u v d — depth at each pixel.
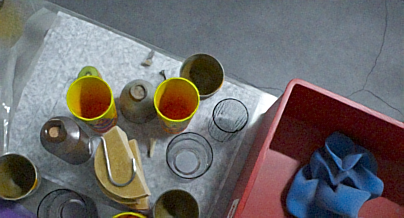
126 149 0.606
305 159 0.725
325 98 0.605
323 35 1.660
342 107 0.609
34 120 0.730
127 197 0.591
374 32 1.666
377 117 0.590
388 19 1.678
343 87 1.620
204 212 0.704
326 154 0.680
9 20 0.769
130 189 0.592
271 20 1.668
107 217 0.705
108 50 0.757
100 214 0.705
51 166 0.715
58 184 0.714
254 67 1.630
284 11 1.677
